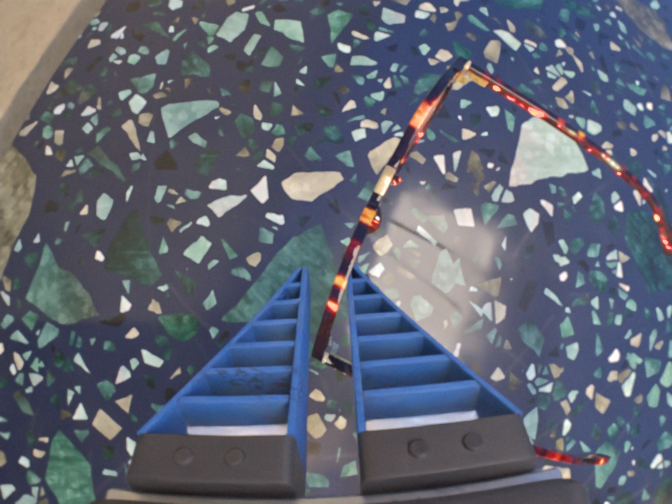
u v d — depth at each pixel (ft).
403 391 0.321
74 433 0.797
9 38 0.842
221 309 0.868
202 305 0.867
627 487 0.851
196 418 0.335
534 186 0.965
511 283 0.919
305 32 0.995
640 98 1.048
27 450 0.779
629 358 0.908
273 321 0.416
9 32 0.833
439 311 0.898
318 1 1.015
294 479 0.268
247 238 0.897
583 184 0.977
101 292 0.856
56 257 0.860
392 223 0.924
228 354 0.383
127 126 0.923
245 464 0.270
